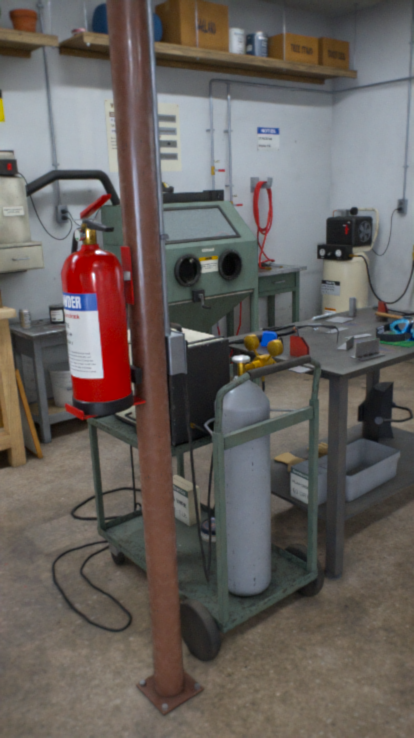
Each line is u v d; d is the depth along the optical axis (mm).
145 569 2252
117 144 1438
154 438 1615
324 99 5308
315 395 1988
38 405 3771
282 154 5124
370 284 4931
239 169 4867
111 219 4046
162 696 1847
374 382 3186
